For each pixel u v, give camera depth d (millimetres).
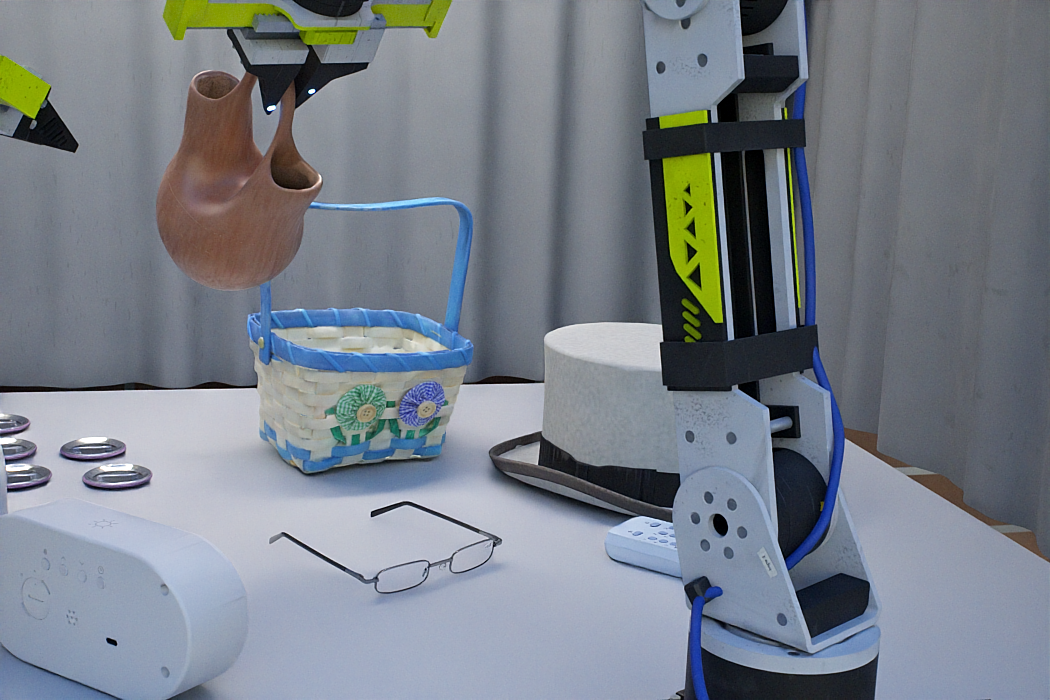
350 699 918
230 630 887
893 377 1480
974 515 2080
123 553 880
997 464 1305
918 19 1426
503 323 1742
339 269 1659
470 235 1413
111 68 1567
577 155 1708
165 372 1632
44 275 1593
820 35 1669
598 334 1381
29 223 1580
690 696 772
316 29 953
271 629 1016
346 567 1084
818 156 1644
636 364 1272
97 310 1613
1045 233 1250
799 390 777
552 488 1299
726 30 716
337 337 1452
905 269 1457
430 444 1397
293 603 1061
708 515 755
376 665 967
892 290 1477
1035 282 1261
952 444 1417
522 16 1661
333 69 1007
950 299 1410
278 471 1360
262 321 1331
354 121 1632
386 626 1029
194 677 881
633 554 1155
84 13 1546
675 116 737
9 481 1290
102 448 1393
